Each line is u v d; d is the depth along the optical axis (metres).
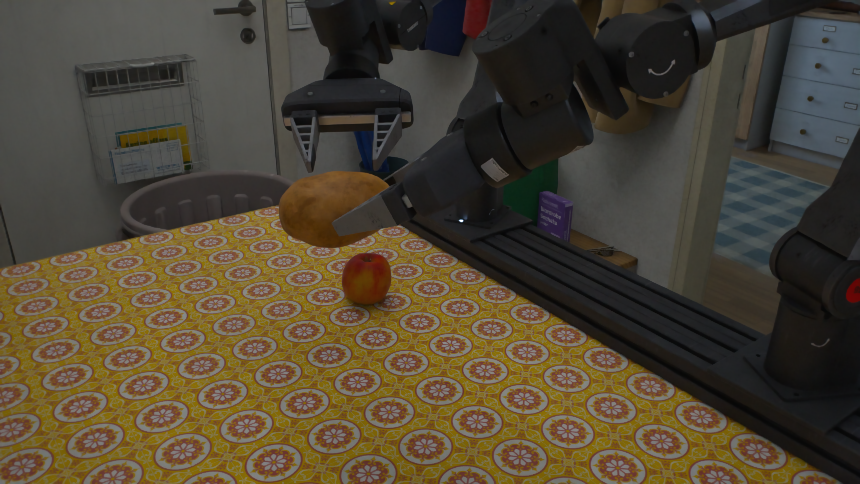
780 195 3.768
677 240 1.872
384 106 0.717
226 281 1.013
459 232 1.063
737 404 0.740
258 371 0.814
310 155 0.666
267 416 0.741
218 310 0.938
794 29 4.169
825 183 3.964
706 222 1.850
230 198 2.142
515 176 0.549
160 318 0.918
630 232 2.009
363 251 1.108
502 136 0.529
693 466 0.679
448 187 0.529
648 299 0.894
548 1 0.493
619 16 0.537
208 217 2.143
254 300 0.964
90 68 2.137
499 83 0.504
